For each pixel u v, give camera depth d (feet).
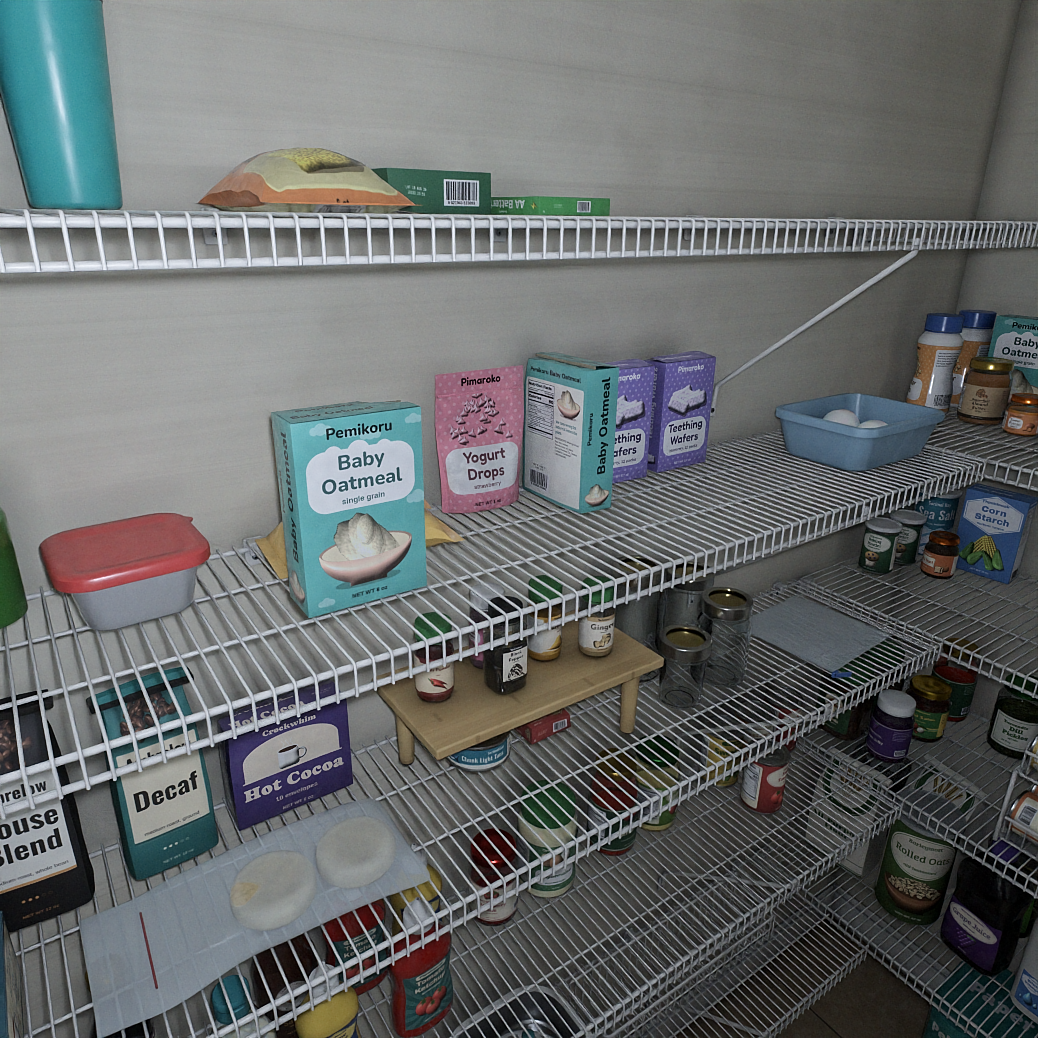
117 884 2.919
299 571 2.244
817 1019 6.067
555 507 3.603
